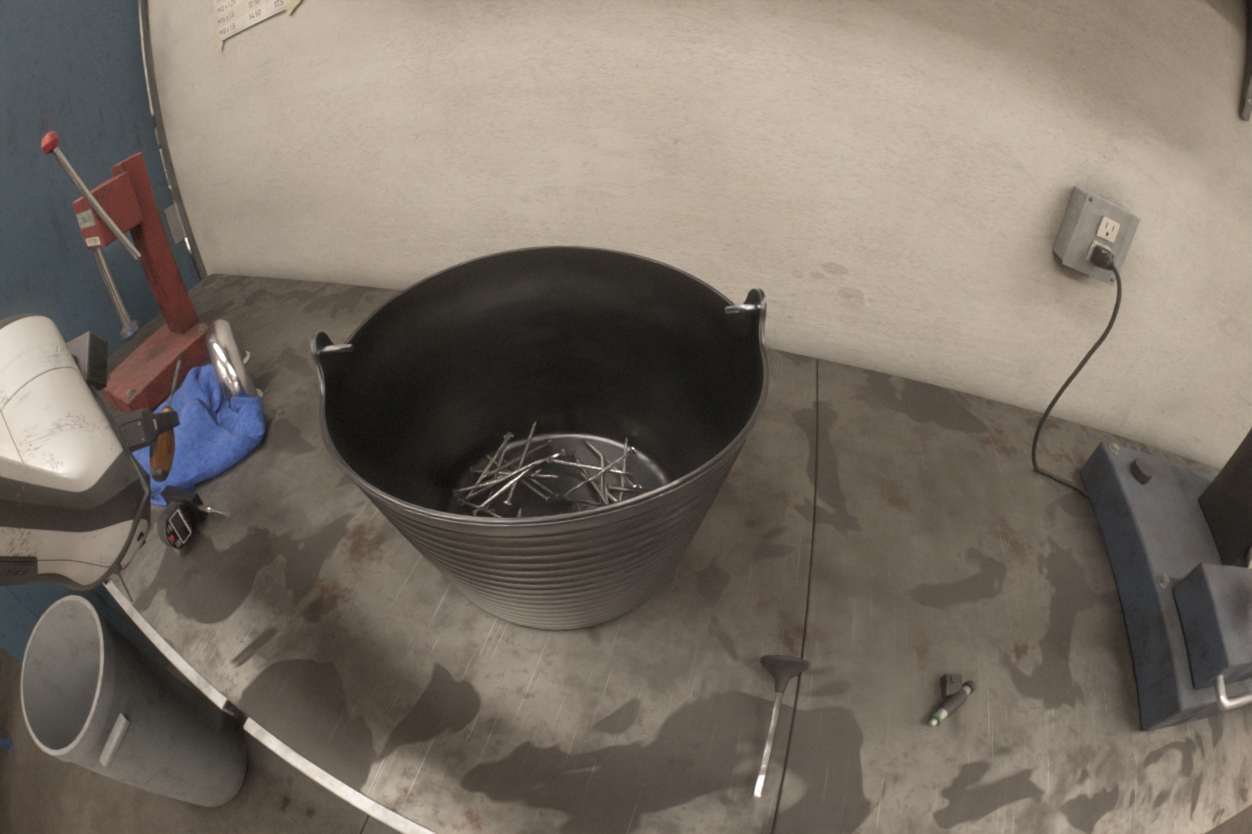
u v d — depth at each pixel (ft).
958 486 1.827
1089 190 1.448
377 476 1.199
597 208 2.269
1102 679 1.113
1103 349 1.868
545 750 1.123
